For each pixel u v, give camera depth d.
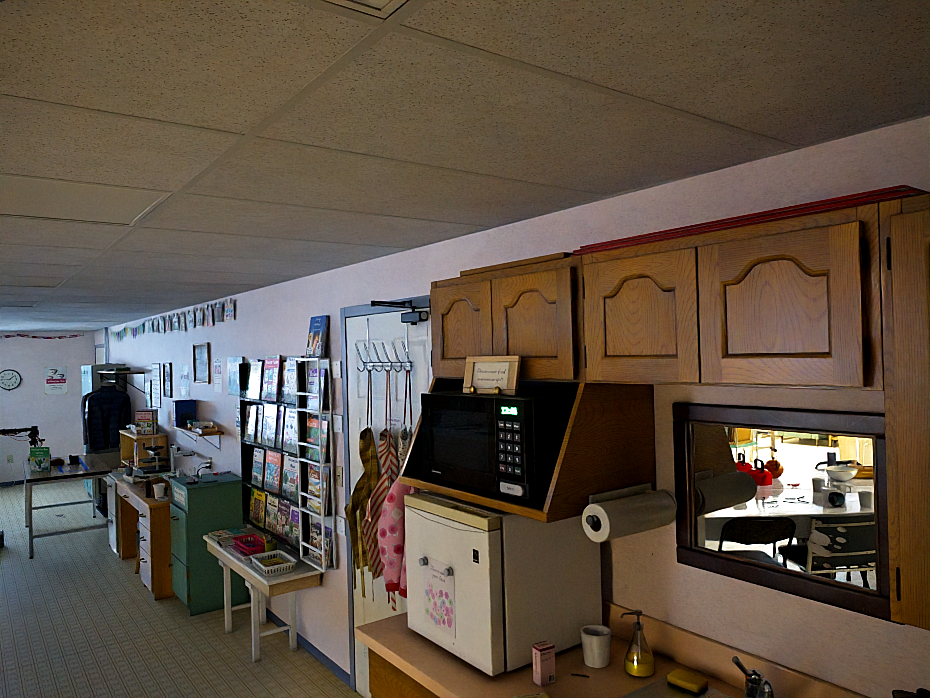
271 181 1.880
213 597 4.947
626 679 1.902
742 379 1.483
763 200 1.773
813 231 1.353
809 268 1.361
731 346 1.512
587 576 2.130
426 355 3.076
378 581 3.475
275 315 4.565
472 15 0.979
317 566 3.860
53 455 10.576
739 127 1.521
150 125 1.403
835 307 1.322
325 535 3.899
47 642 4.474
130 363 8.600
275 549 4.199
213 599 4.946
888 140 1.531
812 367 1.360
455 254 2.885
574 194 2.141
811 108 1.409
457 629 2.027
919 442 1.210
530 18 0.993
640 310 1.713
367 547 3.324
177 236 2.687
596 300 1.820
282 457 4.413
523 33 1.040
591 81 1.235
